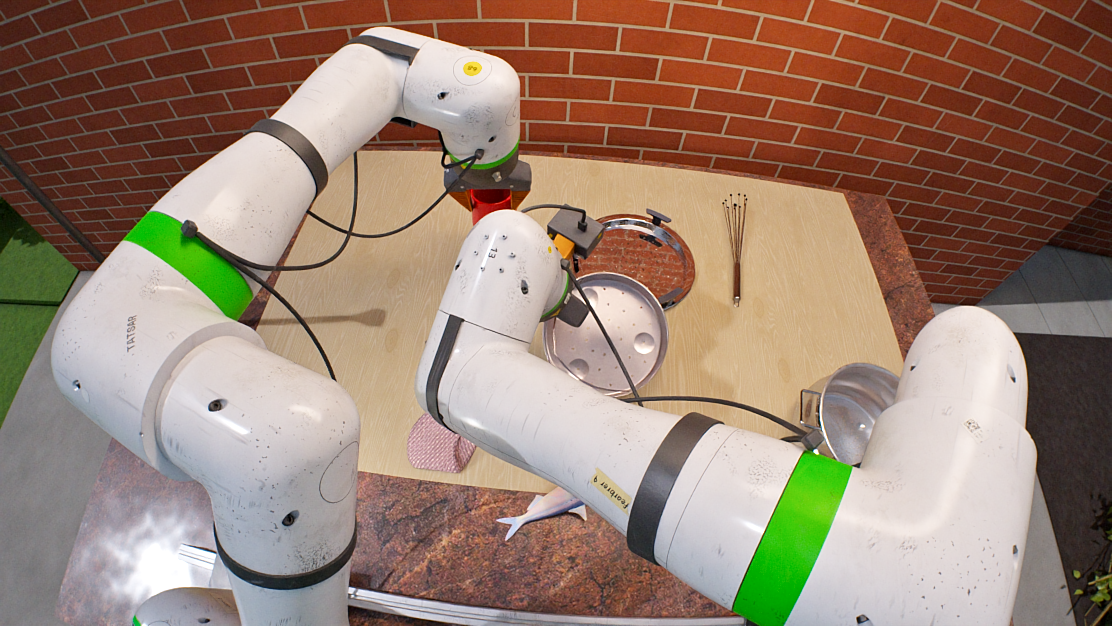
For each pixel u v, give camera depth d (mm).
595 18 995
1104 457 1457
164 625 396
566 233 630
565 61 1099
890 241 1118
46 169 1308
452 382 432
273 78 1115
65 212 1521
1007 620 171
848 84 1065
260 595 268
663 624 641
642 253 1052
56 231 1624
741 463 278
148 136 1241
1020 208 1335
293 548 260
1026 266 2078
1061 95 932
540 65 1111
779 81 1091
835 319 977
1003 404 241
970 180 1270
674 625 640
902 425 268
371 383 875
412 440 815
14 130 1133
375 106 470
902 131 1161
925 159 1232
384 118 496
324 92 427
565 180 1178
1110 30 733
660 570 712
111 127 1191
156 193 1467
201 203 325
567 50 1072
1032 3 752
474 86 475
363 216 1103
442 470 783
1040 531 1322
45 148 1223
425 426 829
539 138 1313
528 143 1330
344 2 950
